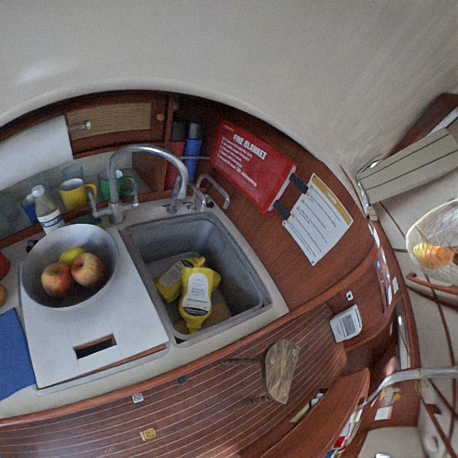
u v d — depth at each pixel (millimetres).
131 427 1067
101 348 535
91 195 381
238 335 375
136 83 52
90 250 408
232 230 490
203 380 1182
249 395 1135
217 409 1108
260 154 245
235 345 339
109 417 1087
